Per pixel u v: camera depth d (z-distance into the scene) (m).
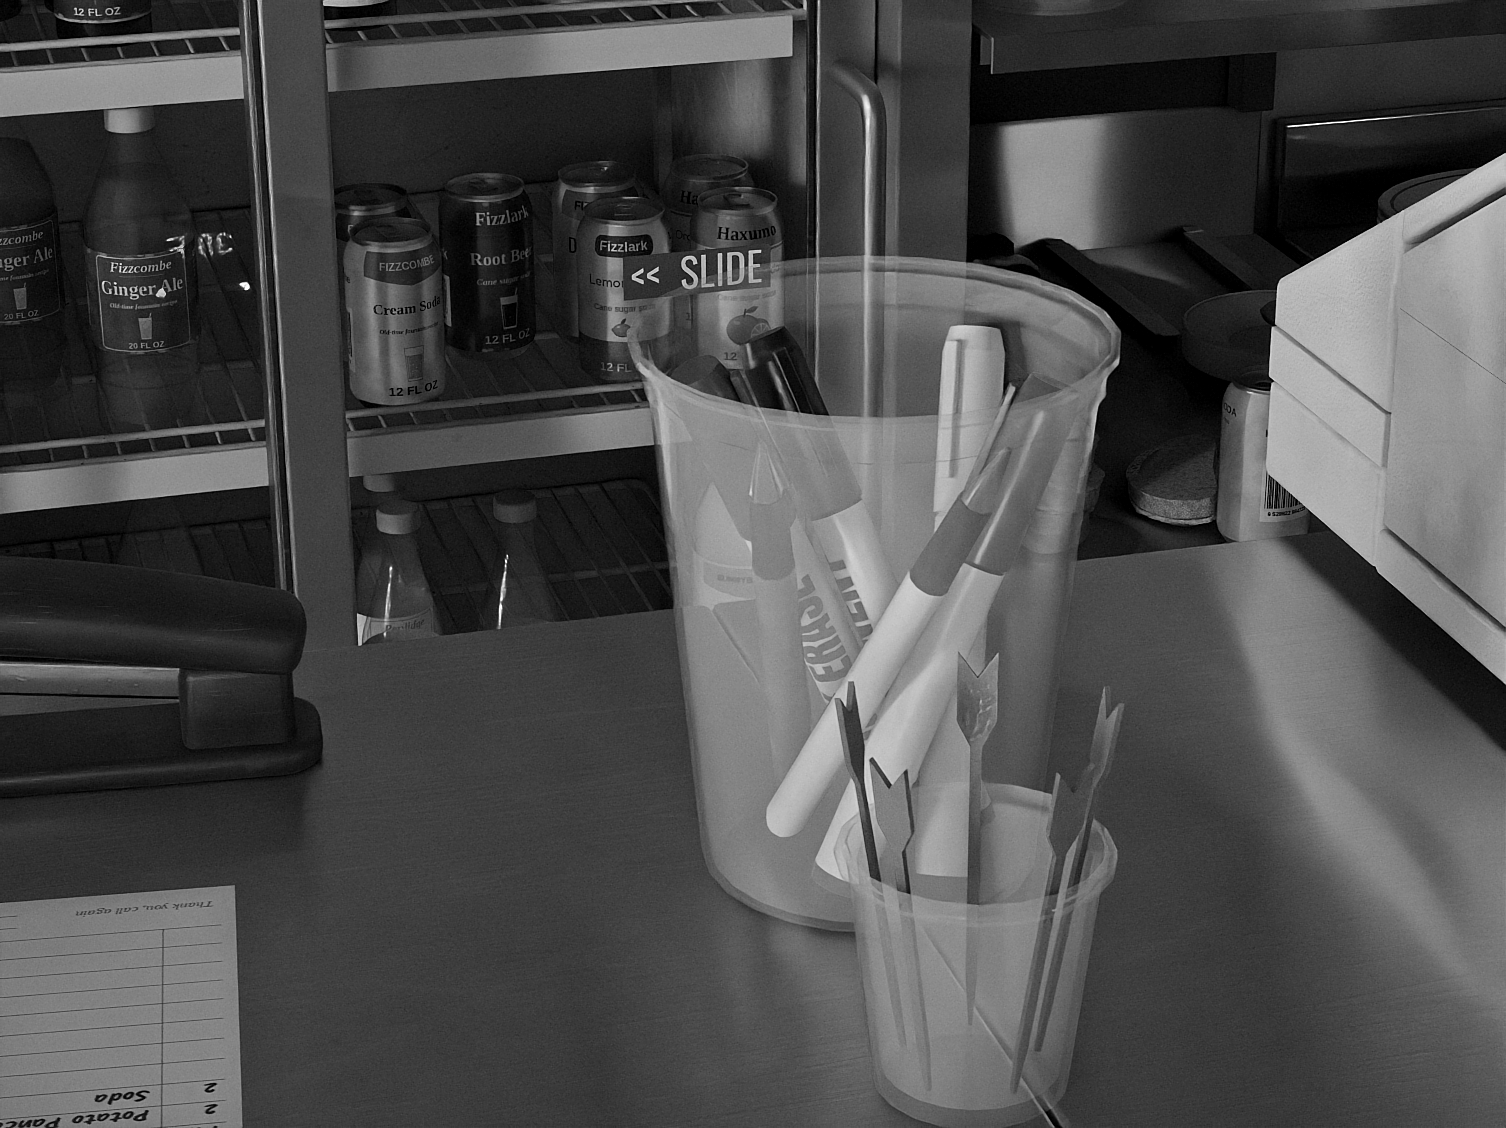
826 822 0.878
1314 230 3.061
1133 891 0.844
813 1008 0.793
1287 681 0.955
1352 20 2.222
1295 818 0.879
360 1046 0.778
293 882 0.849
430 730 0.928
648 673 0.961
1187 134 2.997
